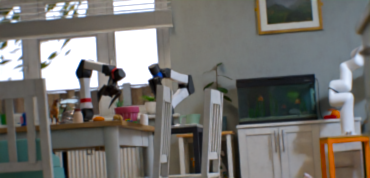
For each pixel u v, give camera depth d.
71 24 7.204
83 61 5.502
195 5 7.210
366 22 2.034
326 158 6.583
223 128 6.932
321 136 6.599
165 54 7.382
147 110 7.196
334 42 7.063
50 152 3.626
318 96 6.969
